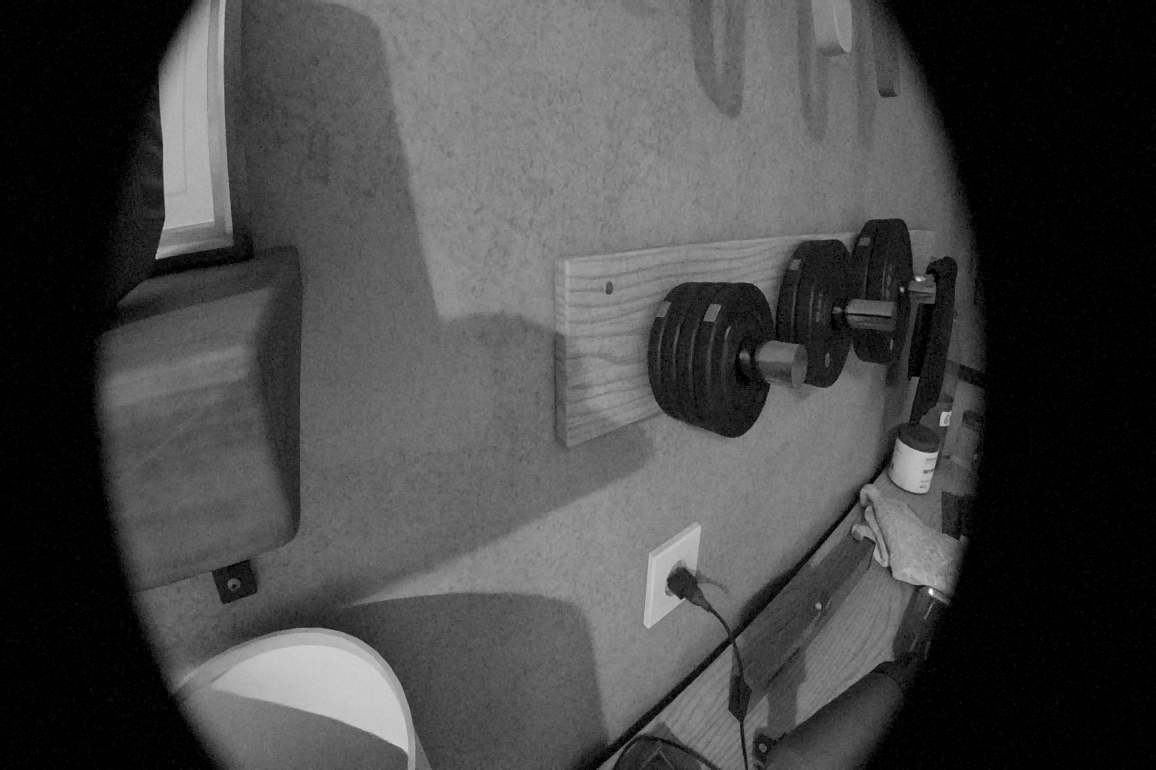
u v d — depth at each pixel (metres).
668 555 0.448
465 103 0.240
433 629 0.307
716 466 0.481
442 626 0.311
